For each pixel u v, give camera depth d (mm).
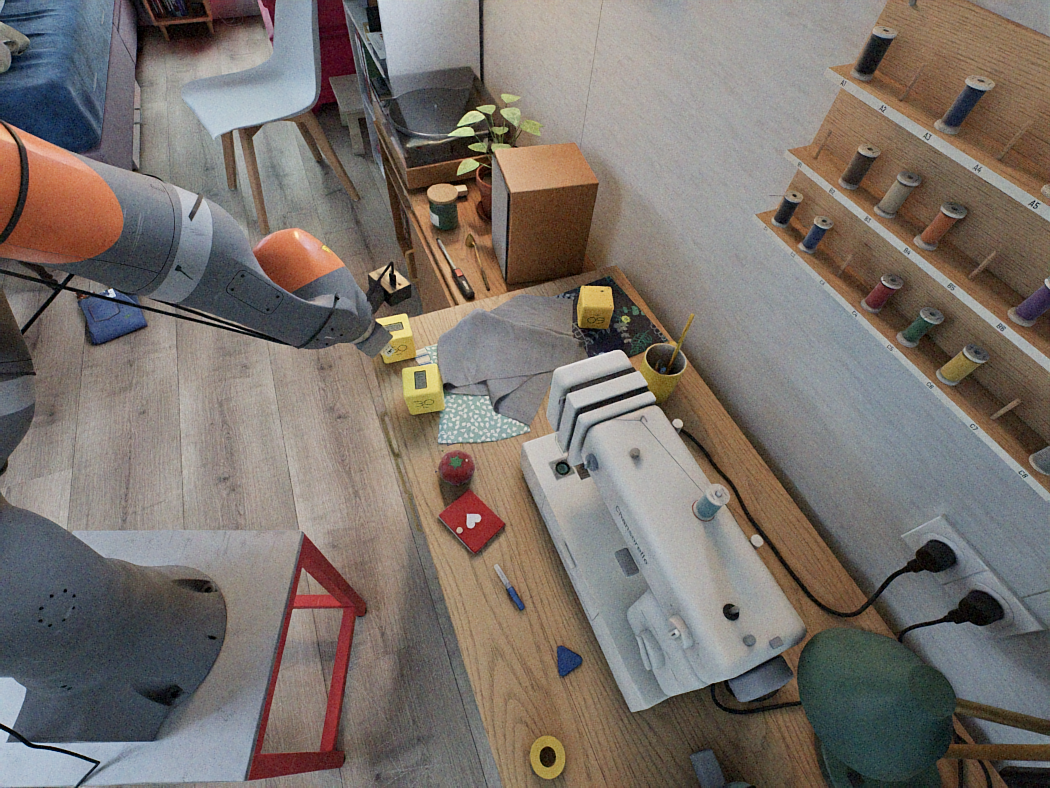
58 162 444
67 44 2107
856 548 841
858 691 434
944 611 725
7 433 493
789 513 877
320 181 2618
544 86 1392
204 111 2106
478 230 1419
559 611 768
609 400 649
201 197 597
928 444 677
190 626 781
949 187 558
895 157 601
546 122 1443
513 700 699
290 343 729
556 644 742
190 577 844
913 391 675
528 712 692
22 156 415
